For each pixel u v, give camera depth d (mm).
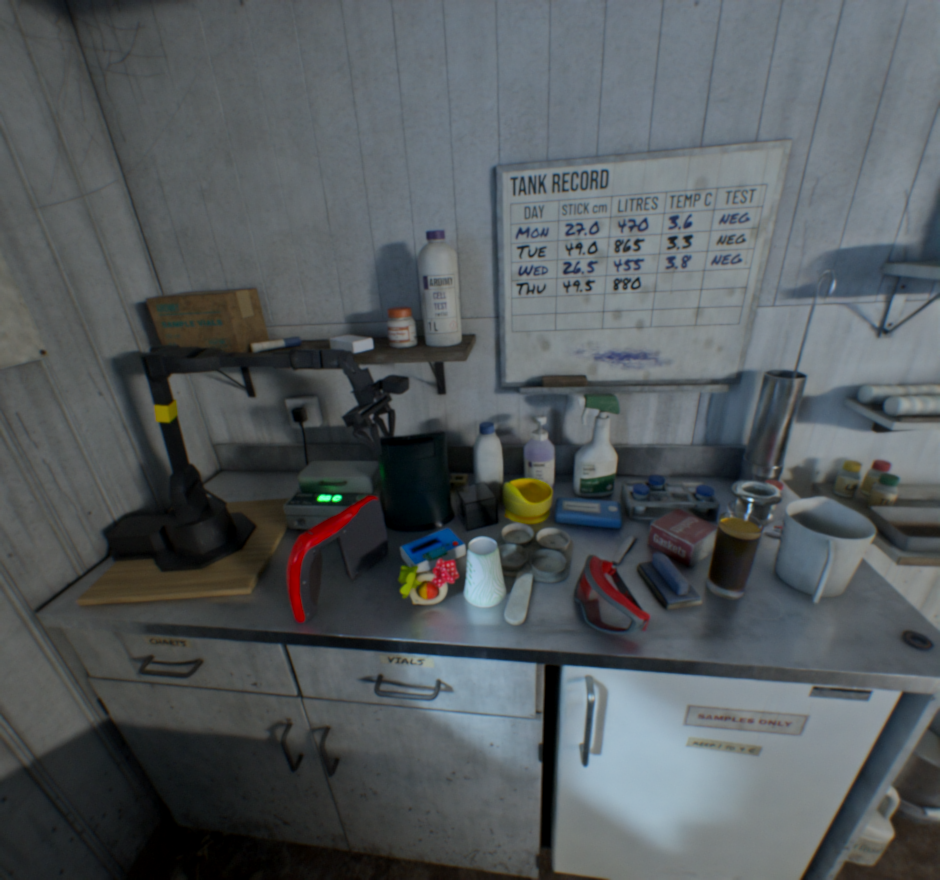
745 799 880
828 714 752
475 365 1144
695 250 954
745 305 986
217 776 1058
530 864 1035
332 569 923
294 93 943
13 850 842
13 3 835
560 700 861
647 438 1165
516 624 758
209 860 1206
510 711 808
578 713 838
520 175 938
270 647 824
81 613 850
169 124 1002
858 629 712
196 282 1151
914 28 777
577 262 995
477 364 1142
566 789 947
